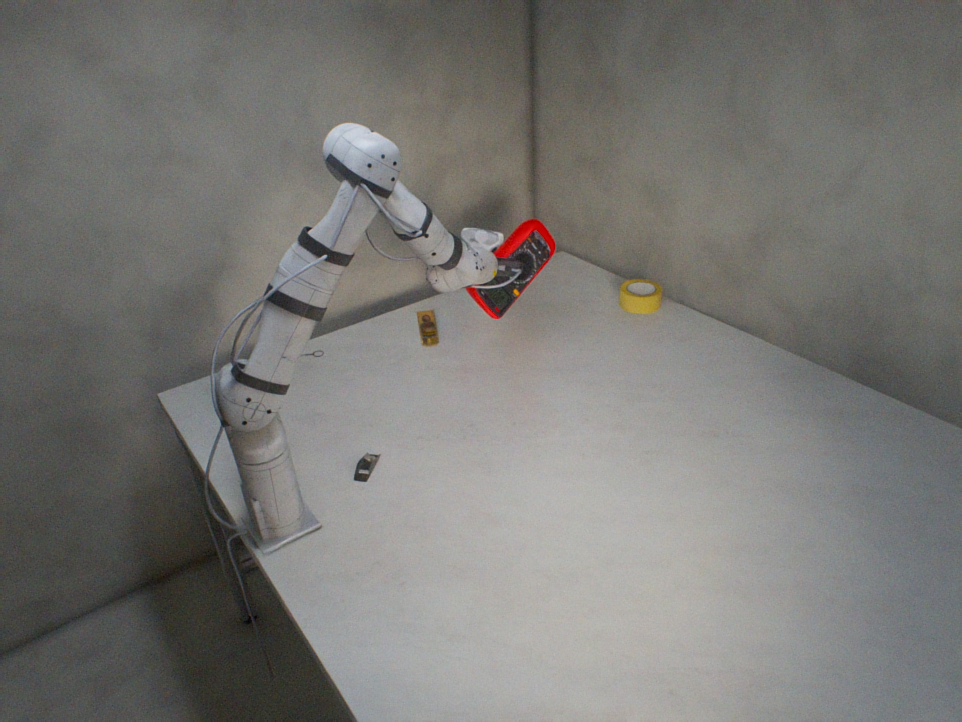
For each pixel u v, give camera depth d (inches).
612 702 39.07
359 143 39.88
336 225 40.98
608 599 44.93
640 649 41.80
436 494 53.81
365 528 51.10
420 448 58.58
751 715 38.11
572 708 38.88
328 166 41.80
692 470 54.88
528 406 62.94
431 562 48.14
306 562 48.61
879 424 58.71
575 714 38.58
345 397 65.35
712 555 47.62
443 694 39.90
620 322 75.08
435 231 47.16
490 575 46.97
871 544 47.85
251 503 48.16
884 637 41.79
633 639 42.39
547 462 56.41
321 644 43.01
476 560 48.12
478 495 53.52
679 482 53.80
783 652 41.24
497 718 38.57
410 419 62.04
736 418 60.21
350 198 40.18
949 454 55.20
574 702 39.17
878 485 52.62
